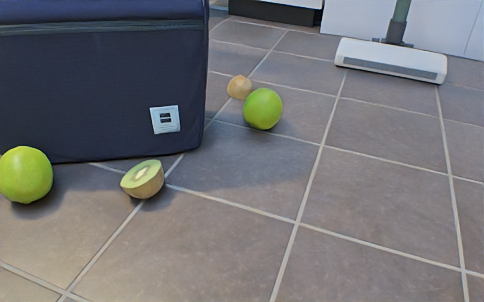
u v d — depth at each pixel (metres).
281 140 0.631
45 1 0.428
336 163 0.586
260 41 1.021
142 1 0.445
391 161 0.600
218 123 0.664
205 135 0.631
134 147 0.555
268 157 0.589
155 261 0.419
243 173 0.553
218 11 1.232
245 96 0.741
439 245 0.459
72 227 0.453
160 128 0.545
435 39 1.005
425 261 0.439
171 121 0.542
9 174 0.440
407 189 0.544
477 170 0.590
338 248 0.448
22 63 0.452
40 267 0.404
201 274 0.409
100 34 0.454
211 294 0.390
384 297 0.397
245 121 0.675
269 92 0.621
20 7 0.419
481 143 0.656
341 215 0.493
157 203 0.494
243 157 0.586
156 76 0.498
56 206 0.480
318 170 0.569
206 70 0.565
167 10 0.451
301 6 1.107
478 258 0.444
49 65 0.461
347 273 0.420
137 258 0.421
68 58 0.461
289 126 0.669
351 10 1.039
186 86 0.516
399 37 0.907
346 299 0.393
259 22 1.159
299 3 1.104
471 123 0.713
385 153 0.615
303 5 1.104
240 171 0.557
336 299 0.392
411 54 0.864
